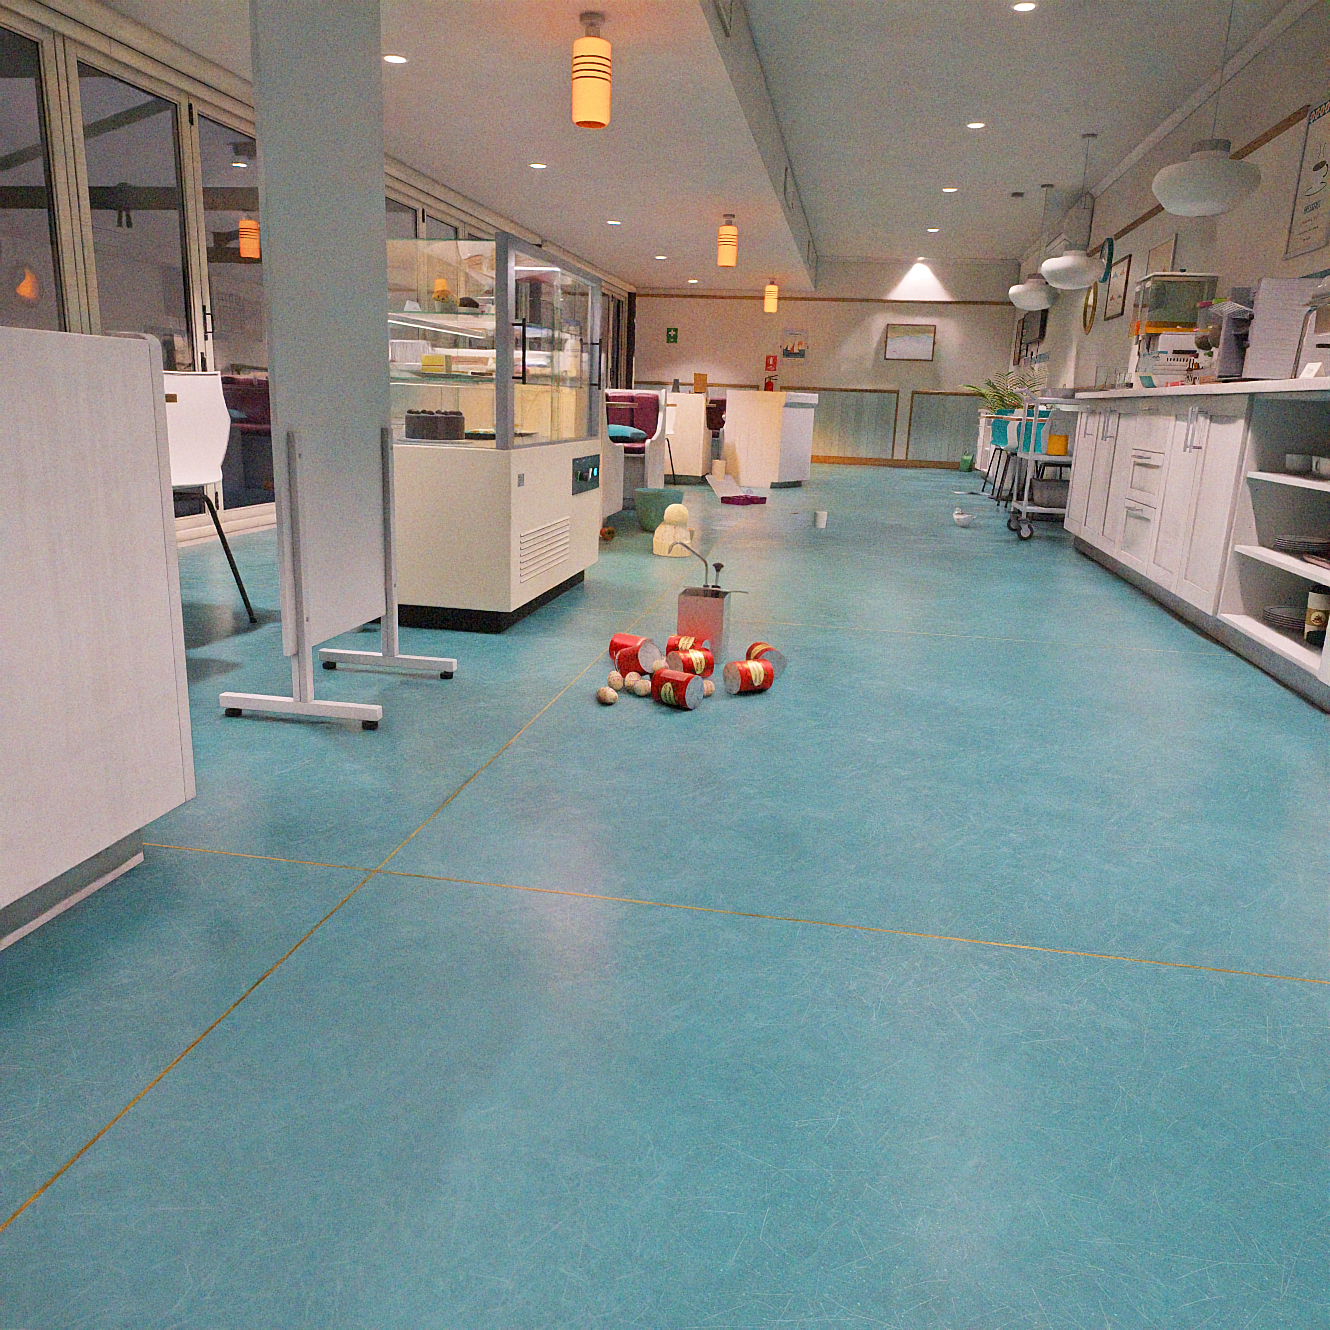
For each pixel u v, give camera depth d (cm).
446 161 698.8
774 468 976.7
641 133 605.0
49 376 139.7
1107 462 545.4
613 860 182.1
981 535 679.5
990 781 228.2
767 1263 98.1
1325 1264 100.5
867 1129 116.8
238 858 177.3
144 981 140.1
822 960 152.0
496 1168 108.8
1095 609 435.4
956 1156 113.1
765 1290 95.1
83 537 148.3
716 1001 140.5
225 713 252.5
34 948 147.1
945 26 540.1
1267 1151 115.7
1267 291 386.1
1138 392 483.4
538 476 362.4
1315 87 469.0
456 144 649.5
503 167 710.6
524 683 291.2
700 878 176.5
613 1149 112.2
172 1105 116.3
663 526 537.2
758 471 987.2
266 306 223.2
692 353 1452.8
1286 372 391.2
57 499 142.9
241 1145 110.6
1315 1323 93.8
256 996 137.6
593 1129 115.1
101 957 145.5
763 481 986.0
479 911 162.4
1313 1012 143.4
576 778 220.4
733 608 408.1
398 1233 99.9
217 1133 112.3
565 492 397.9
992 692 300.6
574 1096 120.4
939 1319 92.8
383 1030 131.4
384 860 178.7
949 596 452.6
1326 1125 120.4
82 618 149.4
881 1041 133.1
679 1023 135.3
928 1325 92.1
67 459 144.1
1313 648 318.7
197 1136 111.7
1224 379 416.8
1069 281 750.4
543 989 141.8
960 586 479.5
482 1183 106.6
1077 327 956.8
